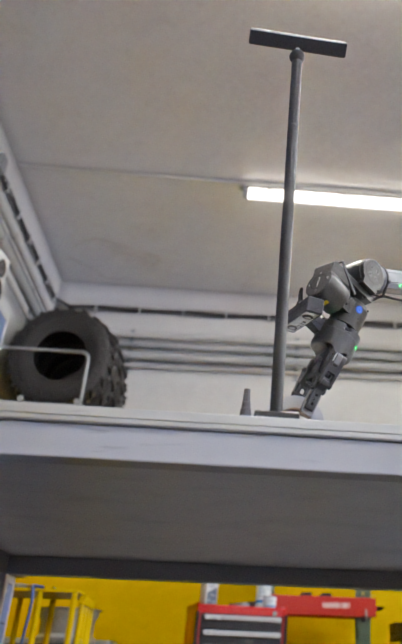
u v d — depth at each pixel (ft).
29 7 13.064
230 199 17.988
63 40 13.709
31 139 16.208
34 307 18.105
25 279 17.070
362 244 19.624
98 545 6.612
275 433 3.648
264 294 22.216
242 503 5.008
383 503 4.903
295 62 4.816
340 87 14.587
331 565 7.281
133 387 20.673
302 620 18.480
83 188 17.745
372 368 21.264
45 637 12.653
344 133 15.775
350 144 16.084
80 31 13.511
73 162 16.879
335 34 13.422
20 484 4.698
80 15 13.191
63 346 18.476
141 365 20.769
